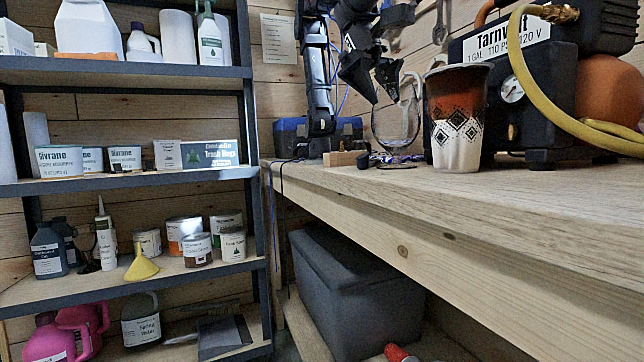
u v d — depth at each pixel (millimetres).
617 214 160
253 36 1389
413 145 1093
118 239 1259
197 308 1353
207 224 1389
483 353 892
